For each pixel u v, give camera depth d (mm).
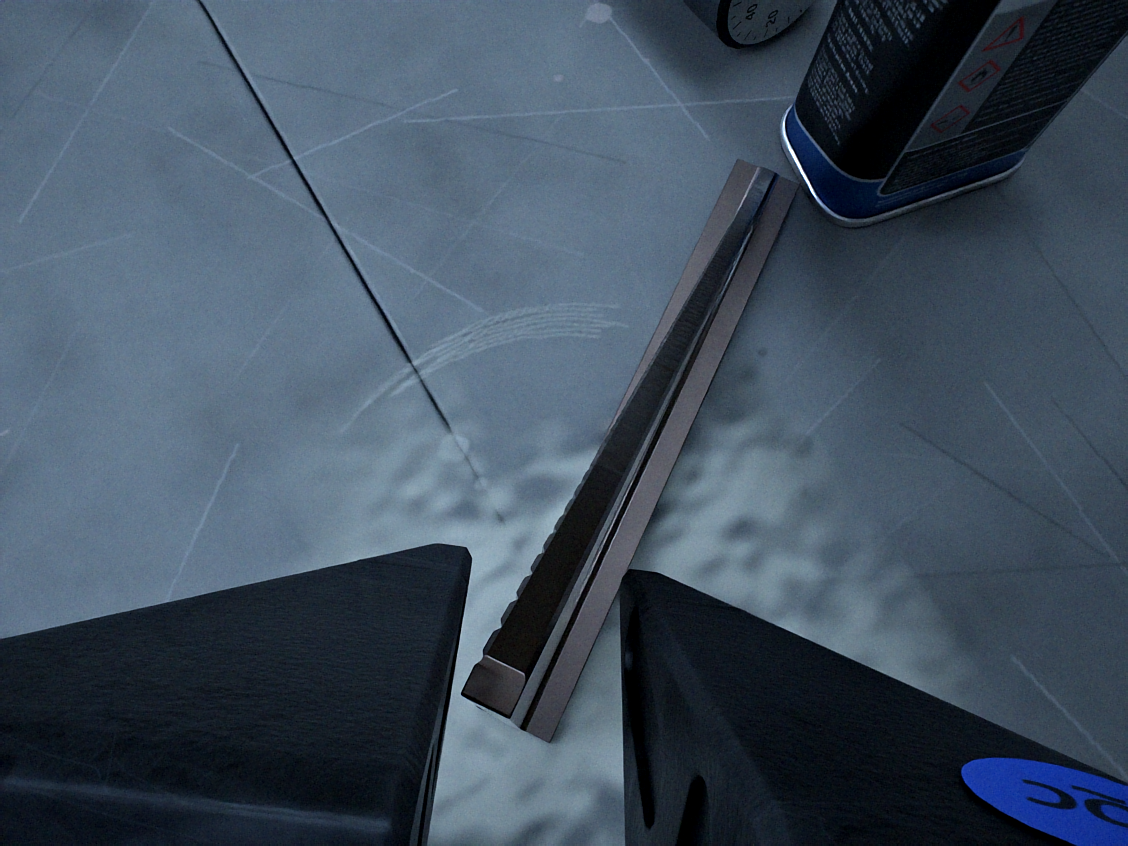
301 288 281
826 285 287
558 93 305
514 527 260
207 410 268
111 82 300
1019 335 284
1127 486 271
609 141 300
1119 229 297
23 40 304
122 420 266
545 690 243
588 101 304
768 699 63
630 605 93
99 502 259
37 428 265
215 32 308
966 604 259
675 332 145
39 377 269
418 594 78
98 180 289
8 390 268
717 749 55
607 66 309
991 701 251
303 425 268
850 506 266
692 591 95
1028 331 285
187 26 308
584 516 93
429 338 277
